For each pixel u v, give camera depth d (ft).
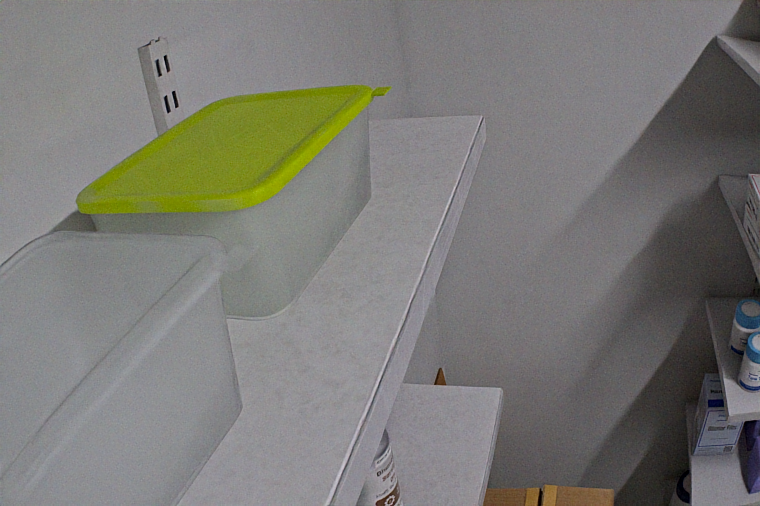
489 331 4.949
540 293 4.652
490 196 4.368
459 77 3.995
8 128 1.107
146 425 0.895
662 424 4.976
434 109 4.155
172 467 0.812
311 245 1.323
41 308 1.231
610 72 3.690
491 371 5.148
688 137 3.735
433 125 1.875
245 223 1.469
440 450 2.193
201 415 0.904
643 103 3.724
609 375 4.861
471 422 2.291
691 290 4.280
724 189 3.586
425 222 1.335
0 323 1.100
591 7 3.509
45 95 1.212
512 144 4.132
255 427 0.869
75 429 0.898
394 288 1.133
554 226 4.348
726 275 4.130
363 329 1.039
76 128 1.329
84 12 1.298
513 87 3.930
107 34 1.399
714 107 3.566
